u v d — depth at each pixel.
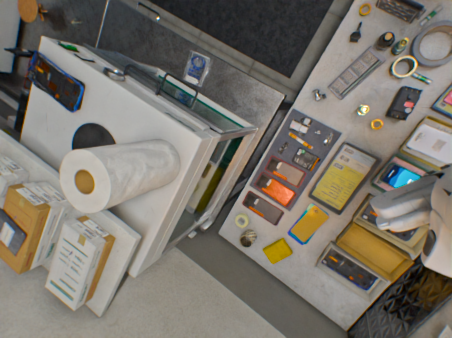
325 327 1.012
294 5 1.680
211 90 1.073
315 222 1.008
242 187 1.510
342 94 0.901
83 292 0.622
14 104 1.332
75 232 0.585
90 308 0.683
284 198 1.030
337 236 0.992
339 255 0.996
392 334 0.805
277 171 1.022
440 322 0.685
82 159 0.454
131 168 0.487
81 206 0.475
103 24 1.209
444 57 0.791
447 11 0.781
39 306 0.646
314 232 1.018
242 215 1.101
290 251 1.052
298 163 0.985
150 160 0.537
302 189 1.001
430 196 0.345
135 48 1.171
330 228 0.996
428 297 0.761
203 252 1.040
